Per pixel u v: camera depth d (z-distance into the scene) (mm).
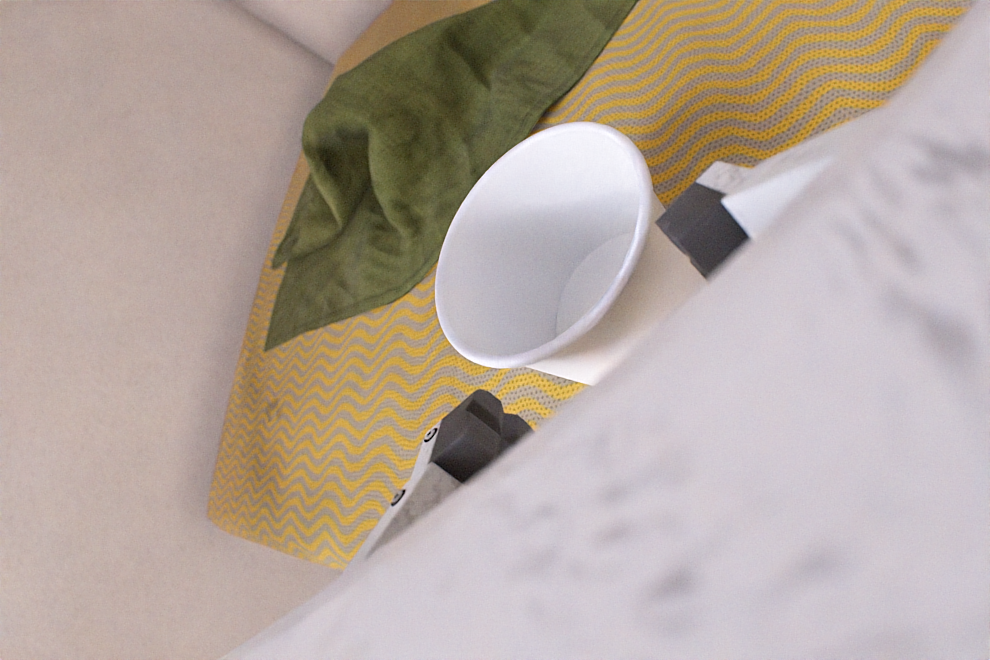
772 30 143
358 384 253
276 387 337
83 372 353
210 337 453
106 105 408
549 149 129
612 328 102
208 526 401
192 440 414
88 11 396
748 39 150
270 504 281
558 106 216
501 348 133
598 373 120
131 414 377
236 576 404
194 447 413
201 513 400
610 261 156
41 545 284
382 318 259
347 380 263
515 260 153
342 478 233
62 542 299
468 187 241
